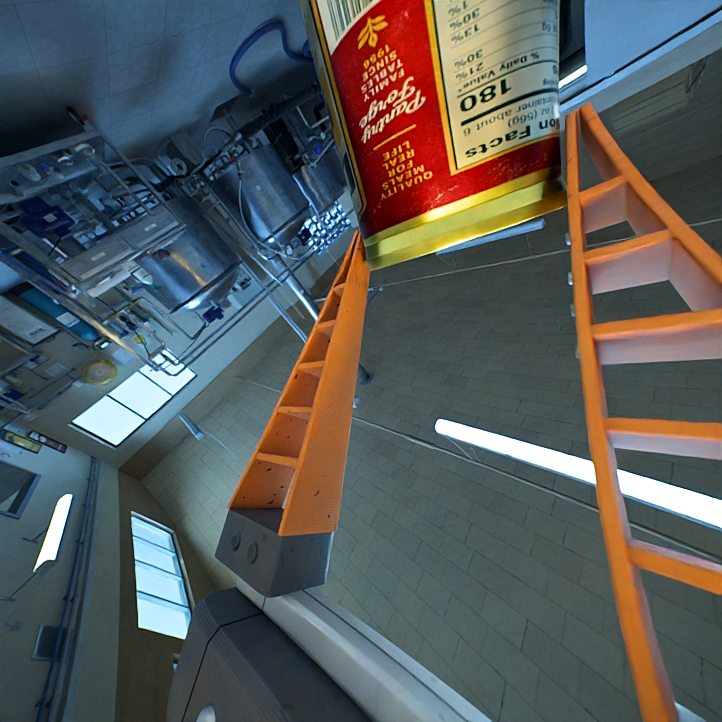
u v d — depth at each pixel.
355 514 4.578
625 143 6.749
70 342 5.584
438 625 3.268
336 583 4.049
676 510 1.356
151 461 6.406
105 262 2.216
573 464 1.604
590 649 2.670
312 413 0.086
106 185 3.532
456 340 6.267
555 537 3.248
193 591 4.227
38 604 2.703
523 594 3.084
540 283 6.319
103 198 3.805
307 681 0.058
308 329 8.233
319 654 0.062
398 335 7.138
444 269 8.340
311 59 4.165
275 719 0.052
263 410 6.817
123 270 2.490
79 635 2.630
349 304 0.103
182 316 6.638
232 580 4.683
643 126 6.481
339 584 4.024
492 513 3.709
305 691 0.056
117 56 2.053
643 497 1.418
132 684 2.651
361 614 3.688
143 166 3.680
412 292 8.119
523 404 4.527
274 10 2.745
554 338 5.117
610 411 3.831
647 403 3.683
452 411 5.074
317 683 0.058
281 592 0.072
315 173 5.566
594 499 3.297
